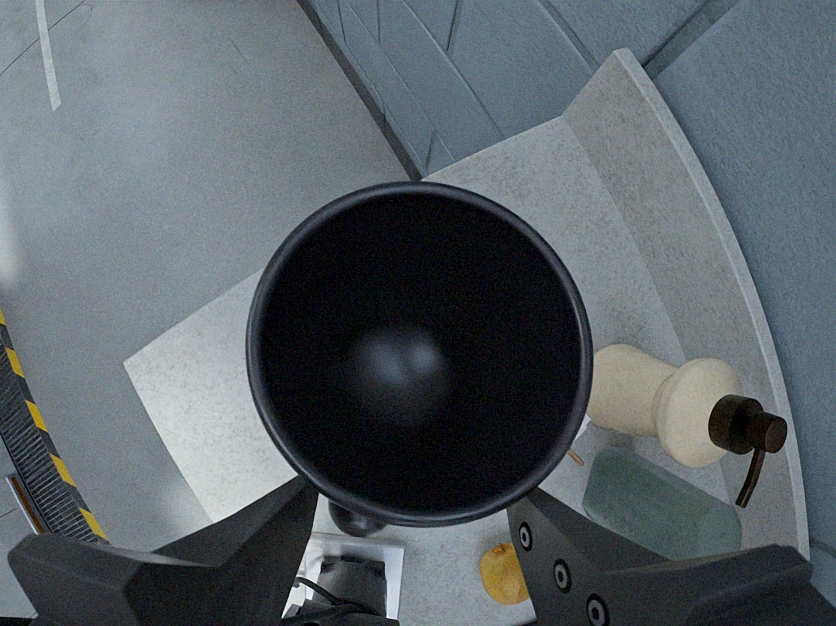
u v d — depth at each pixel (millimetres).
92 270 1115
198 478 306
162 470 1154
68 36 1054
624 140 254
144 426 1145
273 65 1113
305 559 302
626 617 53
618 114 243
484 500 89
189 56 1095
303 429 117
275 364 108
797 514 229
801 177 155
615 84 226
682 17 164
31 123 1068
